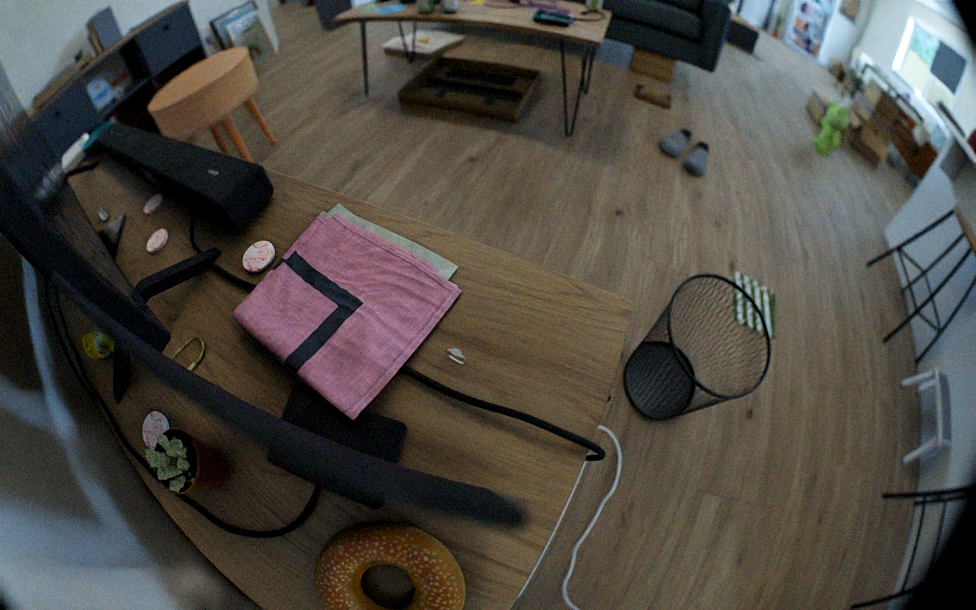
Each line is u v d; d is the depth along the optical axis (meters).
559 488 0.217
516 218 1.088
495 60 1.776
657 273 0.950
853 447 0.508
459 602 0.154
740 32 2.292
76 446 0.204
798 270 0.913
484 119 1.410
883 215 1.072
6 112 0.117
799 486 0.516
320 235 0.339
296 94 1.707
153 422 0.236
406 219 0.367
